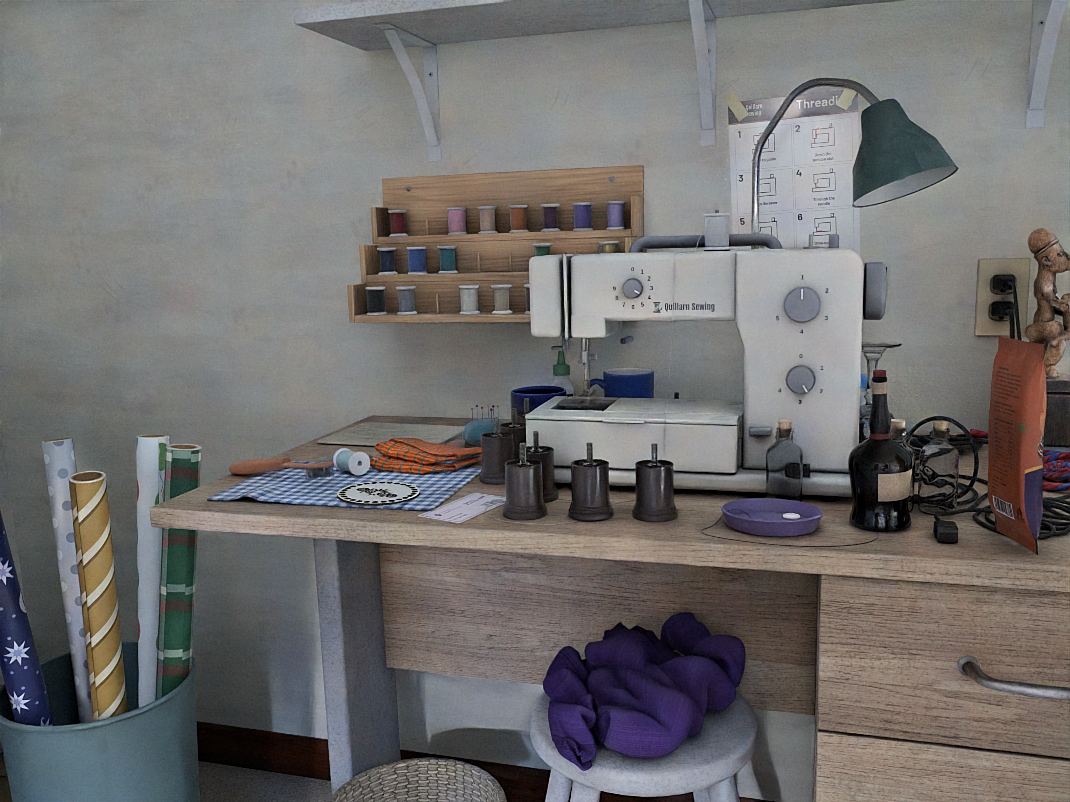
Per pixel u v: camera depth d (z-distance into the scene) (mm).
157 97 1745
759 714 1620
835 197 1439
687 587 1429
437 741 1817
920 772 952
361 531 1066
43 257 1883
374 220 1600
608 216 1499
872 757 963
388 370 1708
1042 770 917
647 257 1120
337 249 1695
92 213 1831
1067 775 911
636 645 1224
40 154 1842
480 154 1588
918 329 1439
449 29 1463
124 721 1302
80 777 1291
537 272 1161
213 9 1682
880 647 941
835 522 1009
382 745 1603
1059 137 1341
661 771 1089
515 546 1015
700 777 1092
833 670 959
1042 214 1364
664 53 1475
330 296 1715
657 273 1119
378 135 1634
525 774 1763
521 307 1499
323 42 1633
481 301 1517
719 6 1366
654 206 1520
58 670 1489
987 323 1405
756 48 1435
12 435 1986
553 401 1246
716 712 1221
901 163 1139
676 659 1206
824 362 1071
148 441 1448
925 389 1451
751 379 1097
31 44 1803
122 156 1789
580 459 1150
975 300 1409
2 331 1945
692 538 970
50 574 2023
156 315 1830
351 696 1491
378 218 1606
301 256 1718
